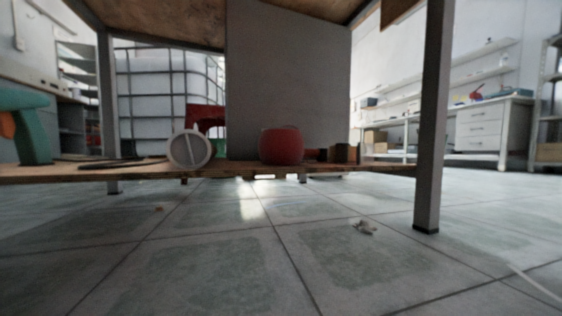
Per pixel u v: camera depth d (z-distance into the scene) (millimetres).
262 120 621
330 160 568
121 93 1756
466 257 346
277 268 309
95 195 803
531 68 2079
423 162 444
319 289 262
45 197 763
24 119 322
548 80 1730
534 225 503
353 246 383
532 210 636
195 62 1715
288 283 274
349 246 383
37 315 218
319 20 666
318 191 919
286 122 652
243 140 604
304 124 677
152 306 232
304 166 391
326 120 708
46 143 362
